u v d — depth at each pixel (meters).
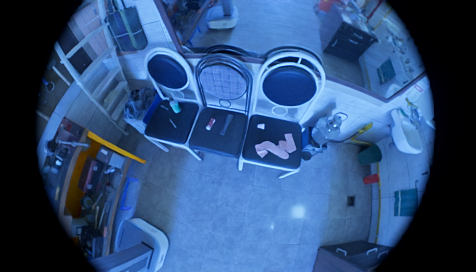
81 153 0.869
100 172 0.986
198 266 0.840
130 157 1.097
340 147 1.383
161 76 0.863
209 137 0.956
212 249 0.939
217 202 1.166
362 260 0.386
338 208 1.051
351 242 0.783
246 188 1.227
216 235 1.010
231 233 1.020
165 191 1.203
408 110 0.596
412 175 0.546
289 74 0.640
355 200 1.059
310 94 0.721
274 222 1.057
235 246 0.956
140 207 1.100
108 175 0.994
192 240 0.977
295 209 1.103
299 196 1.161
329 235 0.922
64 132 0.414
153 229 0.896
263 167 1.321
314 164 1.308
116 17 0.468
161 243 0.788
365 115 0.899
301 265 0.800
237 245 0.961
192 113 1.049
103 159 0.877
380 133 1.020
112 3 0.418
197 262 0.862
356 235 0.851
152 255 0.684
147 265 0.612
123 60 0.935
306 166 1.305
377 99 0.645
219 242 0.976
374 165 1.155
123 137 1.501
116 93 0.996
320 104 0.987
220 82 0.812
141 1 0.460
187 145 0.980
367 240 0.777
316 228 0.983
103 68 0.991
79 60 0.654
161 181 1.251
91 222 0.716
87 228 0.602
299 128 0.968
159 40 0.741
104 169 1.021
